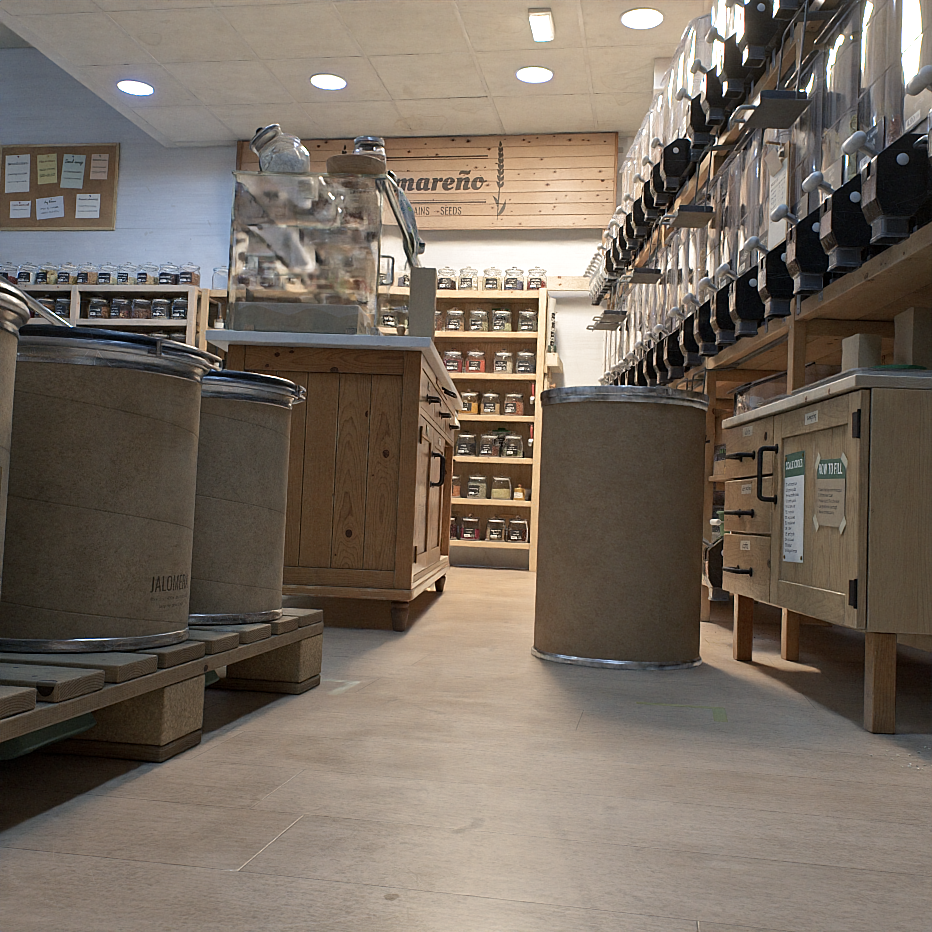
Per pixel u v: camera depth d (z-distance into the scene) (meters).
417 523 3.038
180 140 7.126
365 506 2.964
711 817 1.223
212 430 1.705
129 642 1.376
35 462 1.336
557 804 1.249
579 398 2.469
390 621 3.202
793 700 2.065
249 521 1.740
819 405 1.998
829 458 1.949
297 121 6.680
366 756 1.450
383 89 6.110
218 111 6.570
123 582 1.371
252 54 5.714
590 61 5.628
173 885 0.938
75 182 7.378
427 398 3.189
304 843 1.068
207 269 7.172
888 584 1.775
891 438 1.789
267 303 2.979
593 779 1.375
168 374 1.426
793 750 1.606
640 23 5.171
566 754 1.512
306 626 1.927
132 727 1.377
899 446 1.788
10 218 7.452
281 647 1.906
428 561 3.469
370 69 5.841
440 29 5.327
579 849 1.084
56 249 7.383
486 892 0.951
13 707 1.051
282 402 1.810
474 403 6.482
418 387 2.962
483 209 6.730
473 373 6.459
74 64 5.958
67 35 5.590
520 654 2.570
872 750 1.632
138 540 1.389
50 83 7.473
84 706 1.177
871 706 1.772
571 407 2.487
